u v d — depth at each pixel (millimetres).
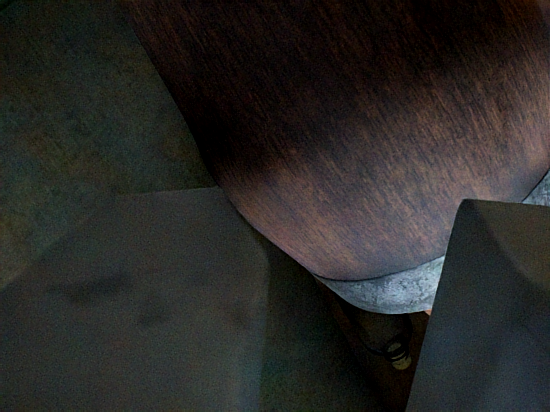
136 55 386
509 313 70
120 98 383
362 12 176
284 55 181
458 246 91
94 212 77
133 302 57
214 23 184
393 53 180
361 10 176
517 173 207
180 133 420
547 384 65
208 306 56
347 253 219
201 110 207
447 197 200
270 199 212
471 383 80
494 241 76
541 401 66
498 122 195
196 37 189
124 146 390
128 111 388
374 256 218
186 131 423
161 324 53
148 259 65
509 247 73
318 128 188
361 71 180
